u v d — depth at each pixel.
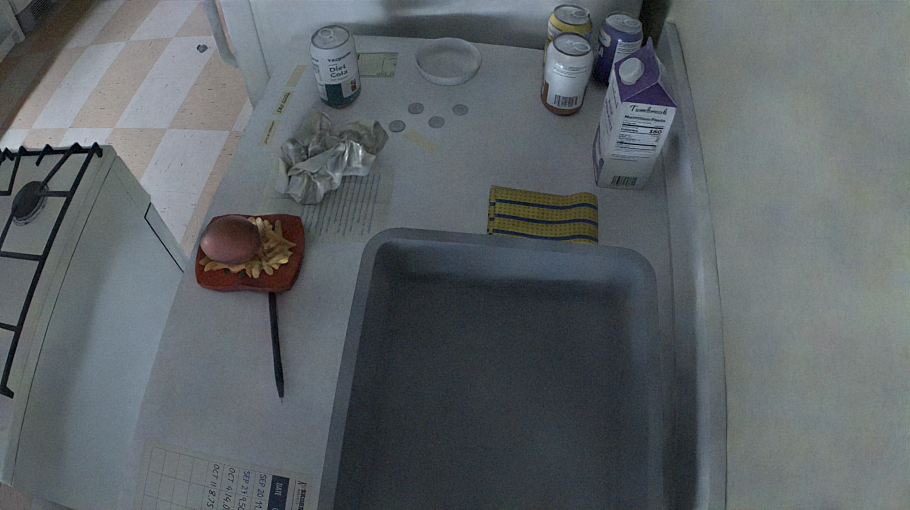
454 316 0.673
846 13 0.335
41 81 2.263
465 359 0.646
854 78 0.334
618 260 0.629
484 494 0.568
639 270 0.621
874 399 0.283
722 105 0.625
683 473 0.555
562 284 0.672
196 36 2.364
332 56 0.751
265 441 0.590
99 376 0.815
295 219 0.713
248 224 0.644
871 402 0.286
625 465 0.564
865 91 0.320
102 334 0.829
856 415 0.300
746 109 0.550
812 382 0.368
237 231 0.631
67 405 0.713
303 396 0.620
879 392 0.279
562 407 0.620
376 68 0.893
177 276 1.113
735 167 0.577
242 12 0.962
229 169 0.783
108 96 2.165
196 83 2.184
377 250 0.621
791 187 0.441
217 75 2.207
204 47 2.285
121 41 2.385
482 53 0.920
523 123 0.838
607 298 0.684
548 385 0.633
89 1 2.648
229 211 0.745
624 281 0.650
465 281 0.682
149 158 1.967
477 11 0.933
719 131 0.633
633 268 0.629
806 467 0.349
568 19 0.793
